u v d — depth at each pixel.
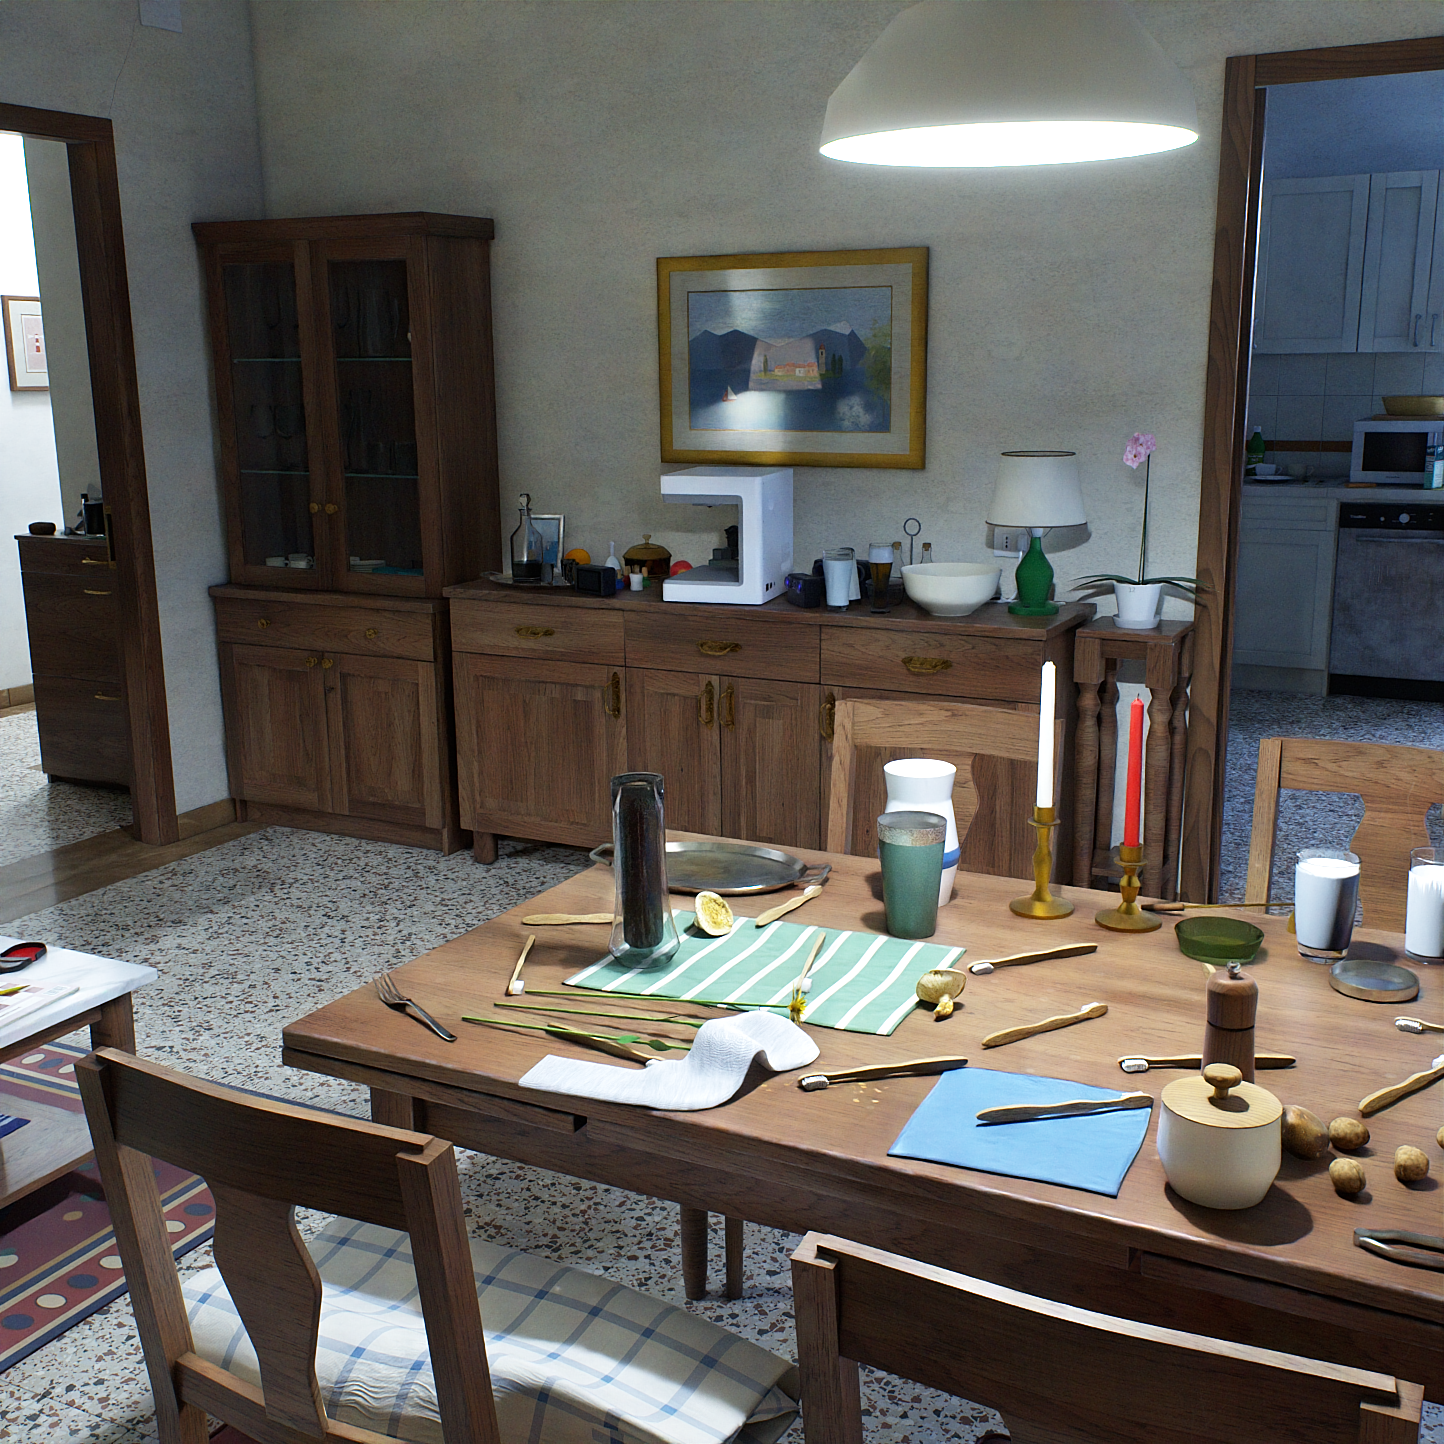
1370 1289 1.400
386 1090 1.974
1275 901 4.634
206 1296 1.741
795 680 4.367
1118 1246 1.509
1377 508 6.985
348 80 5.171
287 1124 1.368
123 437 4.993
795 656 4.353
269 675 5.299
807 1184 1.653
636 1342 1.697
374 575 5.099
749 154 4.607
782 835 4.482
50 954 3.066
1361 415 7.470
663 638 4.529
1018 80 1.600
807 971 2.065
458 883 4.867
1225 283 4.088
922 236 4.427
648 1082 1.745
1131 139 1.897
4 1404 2.505
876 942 2.176
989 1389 1.108
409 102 5.085
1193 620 4.298
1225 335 4.112
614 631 4.598
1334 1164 1.542
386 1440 1.473
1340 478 7.468
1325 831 5.283
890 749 4.281
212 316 5.188
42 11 4.623
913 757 4.256
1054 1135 1.650
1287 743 2.611
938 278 4.429
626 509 5.019
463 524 5.059
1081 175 4.207
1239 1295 1.457
